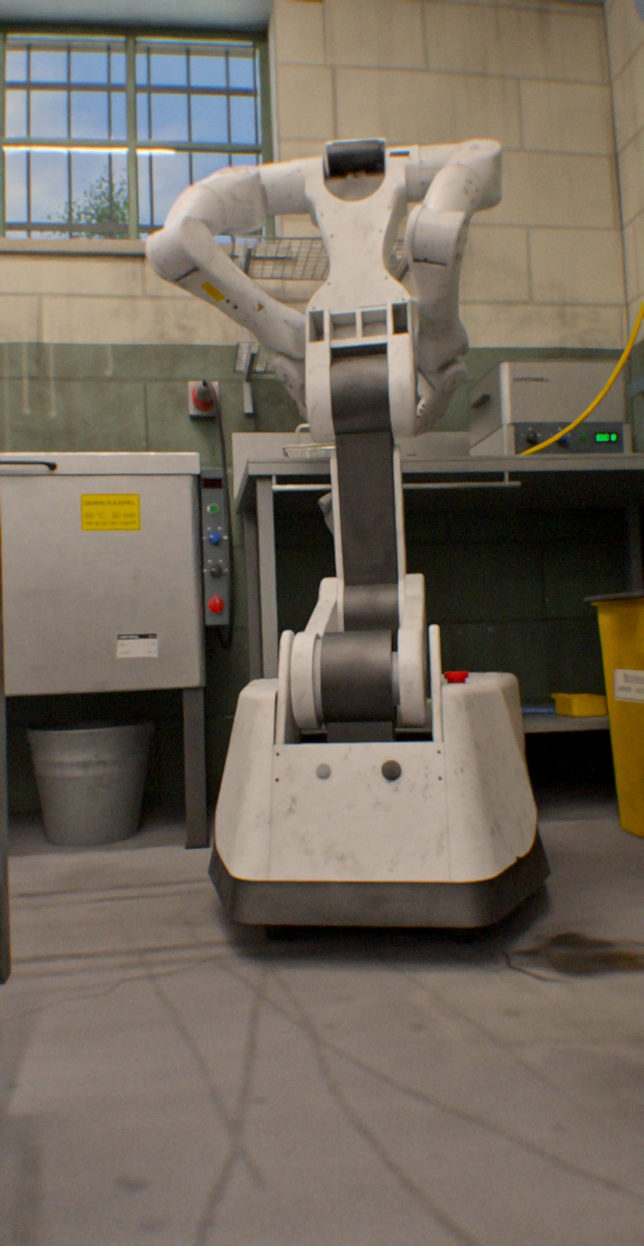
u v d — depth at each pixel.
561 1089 0.870
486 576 2.710
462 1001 1.098
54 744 2.031
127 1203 0.709
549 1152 0.760
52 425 2.557
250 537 2.530
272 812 1.284
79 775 2.027
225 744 2.582
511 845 1.314
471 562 2.706
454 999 1.105
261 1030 1.037
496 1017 1.047
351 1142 0.792
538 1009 1.065
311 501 2.409
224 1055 0.976
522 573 2.726
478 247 2.753
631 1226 0.652
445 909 1.208
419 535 2.688
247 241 2.361
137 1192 0.724
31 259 2.571
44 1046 1.011
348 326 1.698
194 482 1.998
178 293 2.623
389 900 1.223
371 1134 0.805
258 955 1.287
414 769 1.273
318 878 1.243
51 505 1.950
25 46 2.868
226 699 2.589
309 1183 0.731
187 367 2.618
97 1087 0.911
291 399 2.655
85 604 1.950
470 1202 0.695
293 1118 0.838
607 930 1.338
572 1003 1.077
